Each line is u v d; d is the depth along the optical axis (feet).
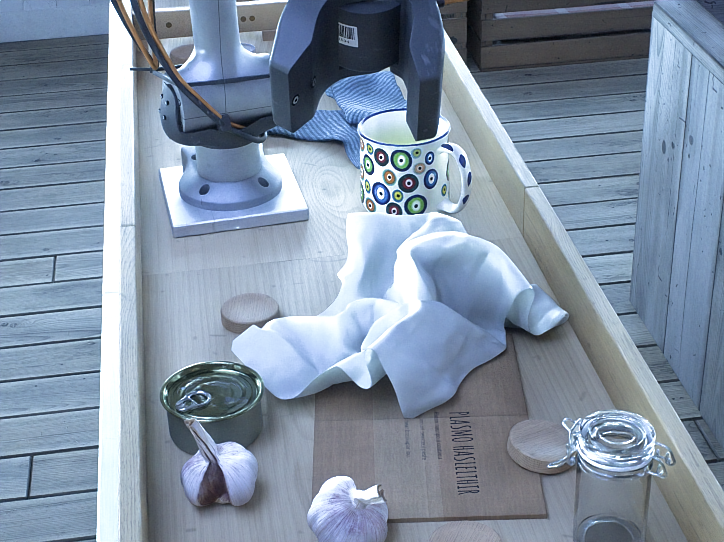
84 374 8.296
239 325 3.883
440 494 3.235
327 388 3.631
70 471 7.473
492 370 3.681
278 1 5.913
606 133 11.138
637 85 11.988
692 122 7.410
